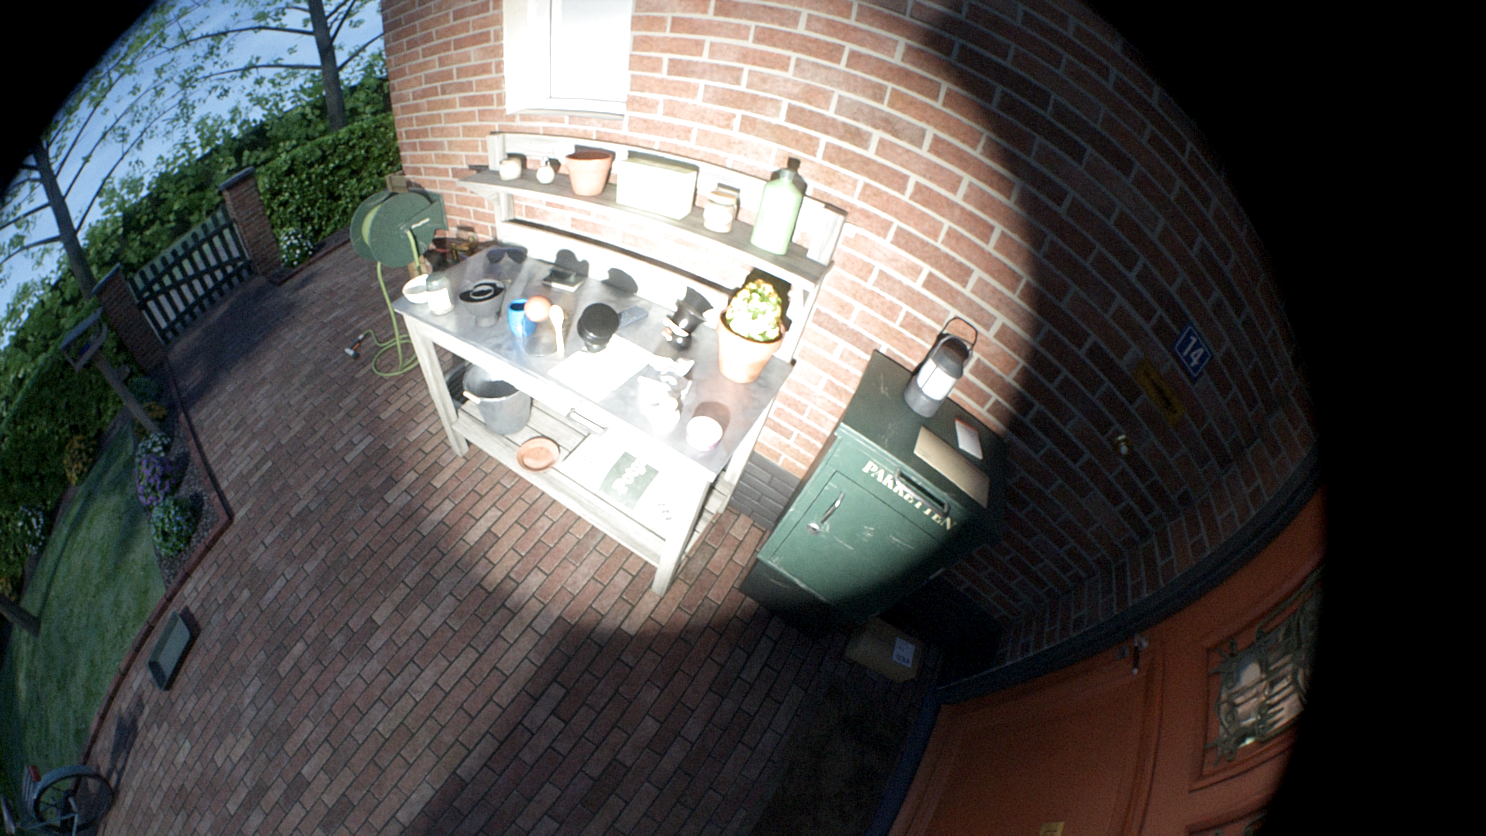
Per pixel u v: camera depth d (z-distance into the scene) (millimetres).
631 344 1131
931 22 246
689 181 832
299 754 1265
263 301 2837
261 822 1082
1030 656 1022
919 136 502
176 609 1455
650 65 673
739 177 825
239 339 2545
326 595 1601
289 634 1499
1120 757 461
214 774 1126
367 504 1829
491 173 1116
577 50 814
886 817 1264
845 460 910
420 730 1387
